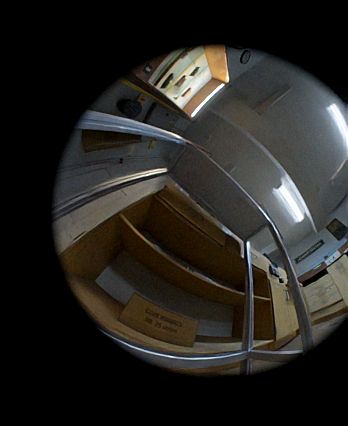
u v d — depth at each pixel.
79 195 0.109
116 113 0.290
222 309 0.661
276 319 0.376
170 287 0.580
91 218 0.286
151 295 0.432
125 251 0.508
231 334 0.448
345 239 0.942
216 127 1.432
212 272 0.882
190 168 0.665
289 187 1.721
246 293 0.424
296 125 1.047
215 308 0.639
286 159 1.312
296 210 1.846
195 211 0.687
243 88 0.872
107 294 0.199
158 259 0.405
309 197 1.502
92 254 0.180
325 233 1.579
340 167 1.027
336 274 0.622
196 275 0.414
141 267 0.532
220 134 1.497
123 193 0.610
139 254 0.458
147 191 0.841
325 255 1.277
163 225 0.677
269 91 0.791
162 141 1.278
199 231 0.684
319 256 1.424
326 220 1.714
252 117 1.080
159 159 1.467
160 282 0.557
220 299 0.602
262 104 0.975
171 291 0.558
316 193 1.415
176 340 0.144
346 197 1.224
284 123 1.112
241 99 1.033
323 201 1.609
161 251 0.415
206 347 0.166
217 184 0.693
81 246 0.116
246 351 0.120
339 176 1.160
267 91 0.803
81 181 0.266
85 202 0.135
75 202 0.093
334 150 0.943
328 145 0.962
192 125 1.448
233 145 1.570
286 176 1.563
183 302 0.541
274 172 1.660
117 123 0.102
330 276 0.703
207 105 0.886
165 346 0.093
